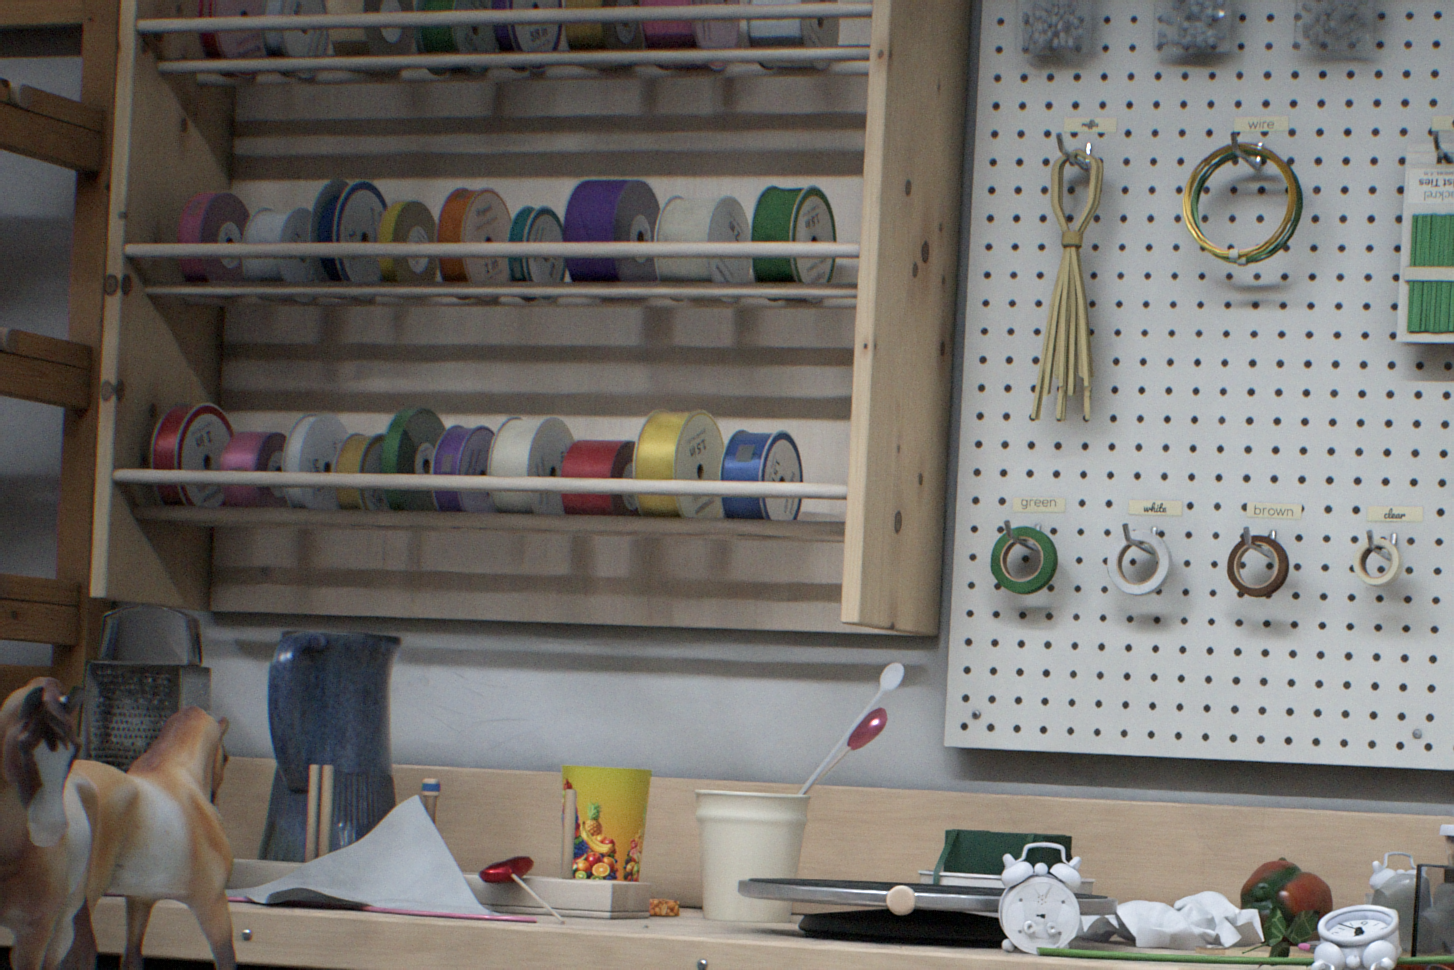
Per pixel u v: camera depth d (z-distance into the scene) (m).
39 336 3.859
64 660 3.959
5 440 4.055
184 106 3.863
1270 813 3.610
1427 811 3.592
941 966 2.985
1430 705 3.553
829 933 3.169
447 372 3.875
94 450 3.947
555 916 3.183
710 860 3.486
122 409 3.796
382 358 3.897
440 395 3.877
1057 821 3.674
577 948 3.079
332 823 3.638
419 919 3.124
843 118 3.743
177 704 3.356
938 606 3.720
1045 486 3.664
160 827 1.658
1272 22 3.592
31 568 4.046
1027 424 3.669
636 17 3.613
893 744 3.752
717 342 3.785
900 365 3.601
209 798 1.730
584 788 3.599
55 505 4.036
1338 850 3.591
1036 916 3.050
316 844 3.479
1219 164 3.576
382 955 3.132
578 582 3.833
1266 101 3.595
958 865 3.536
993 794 3.695
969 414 3.687
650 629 3.829
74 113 3.890
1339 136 3.574
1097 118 3.645
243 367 3.946
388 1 3.774
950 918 3.178
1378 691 3.567
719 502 3.725
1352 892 3.587
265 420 3.939
